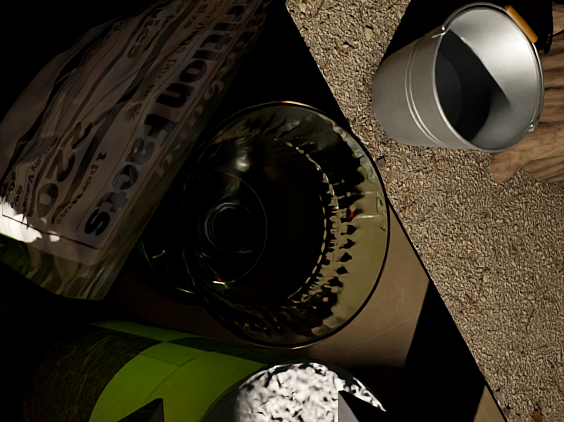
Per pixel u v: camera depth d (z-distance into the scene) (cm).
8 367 35.8
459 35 160.2
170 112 22.8
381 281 45.6
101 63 27.5
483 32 157.7
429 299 47.2
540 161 179.6
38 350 36.4
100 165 23.6
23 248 26.2
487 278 176.4
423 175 168.9
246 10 23.8
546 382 184.8
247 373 23.7
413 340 46.6
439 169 171.4
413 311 46.7
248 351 26.3
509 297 180.0
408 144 165.9
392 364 45.8
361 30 162.7
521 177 182.8
